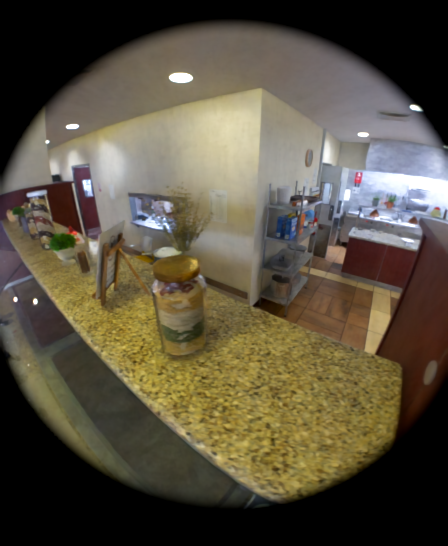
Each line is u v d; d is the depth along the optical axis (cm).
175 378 39.1
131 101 231.1
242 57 134.0
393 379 37.7
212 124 243.4
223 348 46.3
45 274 75.0
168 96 222.8
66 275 74.8
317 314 313.4
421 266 55.2
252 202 249.5
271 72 158.6
